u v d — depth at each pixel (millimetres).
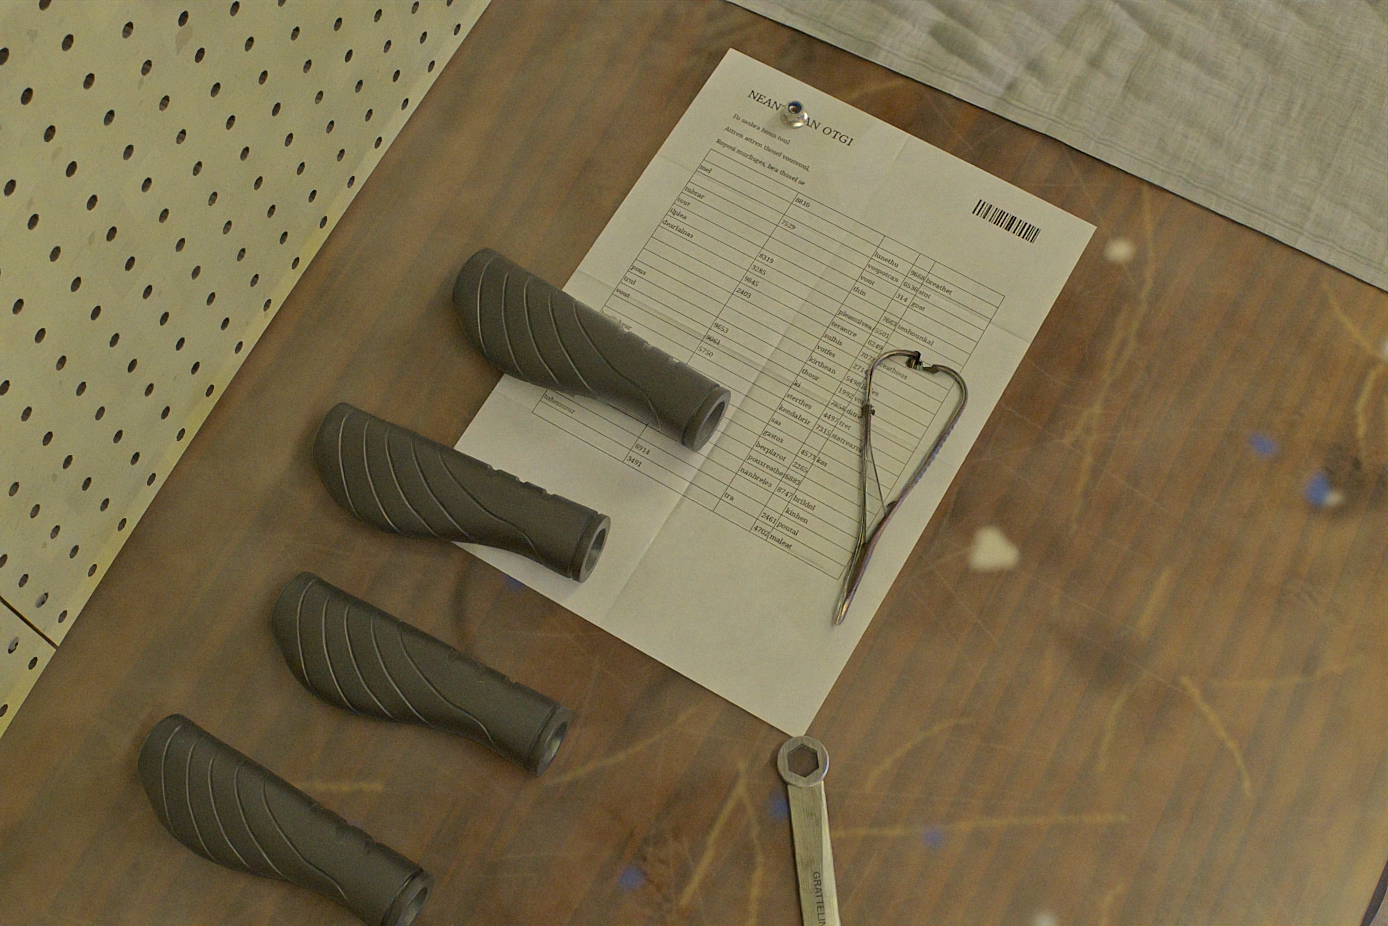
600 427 891
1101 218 927
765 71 962
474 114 958
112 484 837
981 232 924
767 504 874
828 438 886
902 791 824
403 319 916
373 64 890
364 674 818
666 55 968
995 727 833
